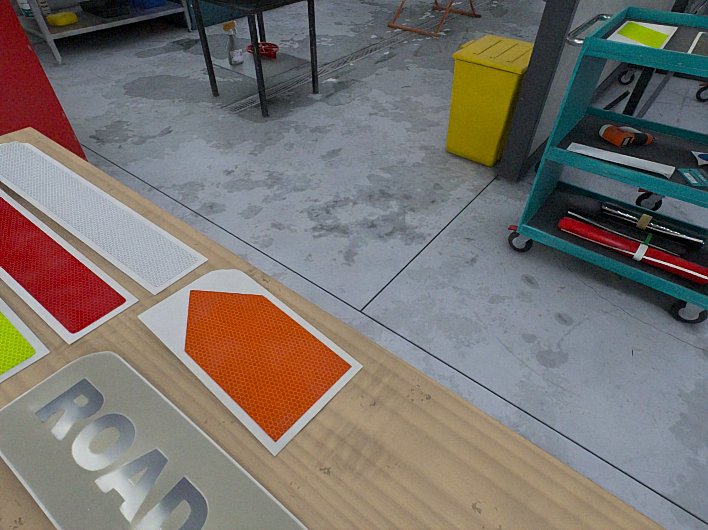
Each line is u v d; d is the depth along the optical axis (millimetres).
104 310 479
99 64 3335
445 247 1858
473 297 1648
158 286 507
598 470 1195
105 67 3295
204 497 339
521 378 1396
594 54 1268
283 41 3847
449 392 414
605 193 2173
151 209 618
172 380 419
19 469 351
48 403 389
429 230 1942
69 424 376
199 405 401
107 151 2401
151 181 2195
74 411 384
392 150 2469
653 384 1391
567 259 1813
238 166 2316
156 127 2620
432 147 2500
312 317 478
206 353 432
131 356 439
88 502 335
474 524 334
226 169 2292
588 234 1657
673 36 1352
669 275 1559
